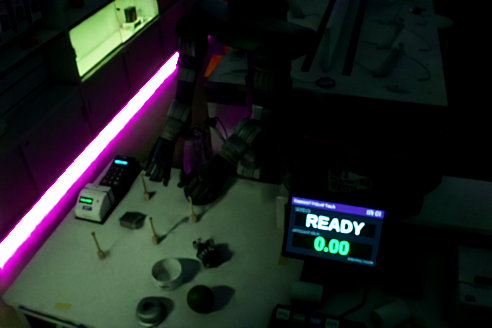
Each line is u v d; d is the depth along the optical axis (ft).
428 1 9.473
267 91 4.856
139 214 4.990
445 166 9.692
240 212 4.943
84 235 4.768
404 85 6.591
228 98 7.048
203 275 4.288
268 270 4.300
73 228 4.857
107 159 10.485
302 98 6.672
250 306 3.991
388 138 3.858
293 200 3.975
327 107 4.237
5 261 8.118
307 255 3.982
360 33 8.182
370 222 3.813
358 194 4.004
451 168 9.628
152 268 4.172
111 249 4.597
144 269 4.374
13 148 8.094
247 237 4.649
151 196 5.218
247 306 3.992
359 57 7.388
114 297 4.124
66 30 9.049
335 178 3.970
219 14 5.299
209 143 10.791
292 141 3.939
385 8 9.187
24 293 4.184
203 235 4.699
